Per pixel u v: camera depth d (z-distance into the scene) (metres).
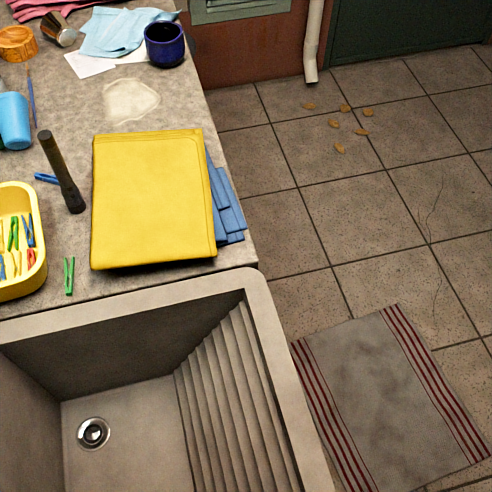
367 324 1.722
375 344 1.683
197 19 2.086
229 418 0.852
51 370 0.884
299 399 0.726
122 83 1.116
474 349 1.682
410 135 2.253
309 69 2.339
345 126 2.280
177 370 1.026
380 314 1.744
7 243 0.866
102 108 1.069
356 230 1.952
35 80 1.118
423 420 1.545
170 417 0.995
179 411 1.002
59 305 0.807
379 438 1.513
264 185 2.075
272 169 2.125
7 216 0.897
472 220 1.988
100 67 1.146
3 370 0.774
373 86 2.441
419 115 2.328
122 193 0.874
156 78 1.127
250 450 0.794
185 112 1.065
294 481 0.700
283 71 2.437
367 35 2.411
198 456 0.922
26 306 0.803
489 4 2.452
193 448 0.940
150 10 1.265
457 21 2.487
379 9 2.306
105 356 0.896
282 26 2.226
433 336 1.706
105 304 0.807
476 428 1.532
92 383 0.975
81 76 1.126
